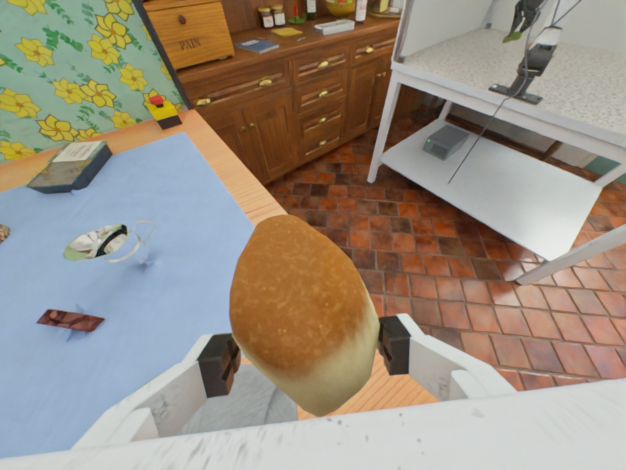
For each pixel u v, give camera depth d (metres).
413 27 1.072
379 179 1.861
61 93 0.572
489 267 1.364
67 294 0.371
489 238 1.492
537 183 1.477
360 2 1.323
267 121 1.367
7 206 0.495
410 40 1.116
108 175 0.556
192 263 0.405
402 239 1.494
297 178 1.877
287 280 0.077
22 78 0.521
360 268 1.371
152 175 0.555
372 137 2.243
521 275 1.280
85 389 0.293
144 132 0.679
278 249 0.081
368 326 0.080
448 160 1.634
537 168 1.570
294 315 0.073
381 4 1.527
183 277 0.388
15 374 0.304
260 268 0.077
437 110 2.283
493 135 2.022
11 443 0.262
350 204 1.692
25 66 0.513
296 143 1.642
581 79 0.964
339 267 0.084
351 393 0.070
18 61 0.503
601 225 1.551
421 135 1.839
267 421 0.271
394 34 1.585
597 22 1.168
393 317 0.092
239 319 0.074
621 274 1.329
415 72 1.069
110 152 0.597
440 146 1.585
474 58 1.136
